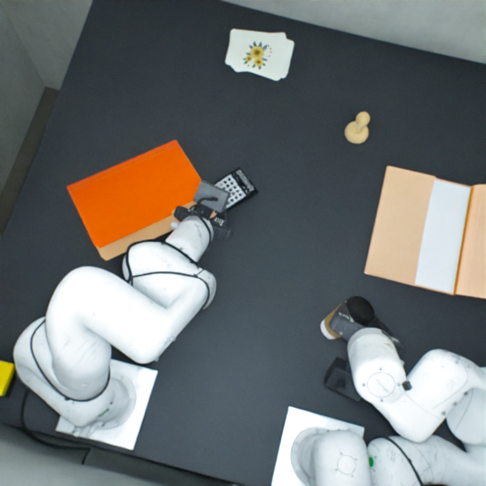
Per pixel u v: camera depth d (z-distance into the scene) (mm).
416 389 894
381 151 1584
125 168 1529
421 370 899
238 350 1424
